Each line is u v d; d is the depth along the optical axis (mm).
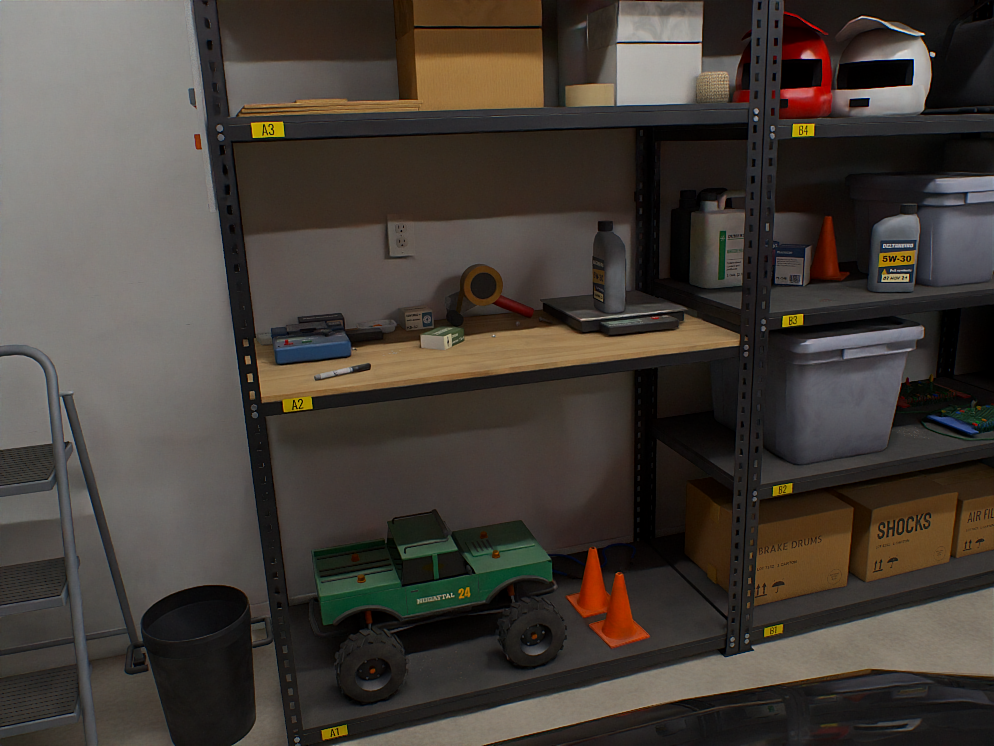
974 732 548
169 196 2123
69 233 2076
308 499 2440
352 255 2300
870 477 2272
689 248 2455
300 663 2199
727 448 2418
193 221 2156
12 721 1748
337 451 2429
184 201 2137
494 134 2332
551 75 2338
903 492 2521
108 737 2042
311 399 1753
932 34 2673
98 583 2318
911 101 2111
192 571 2390
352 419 2419
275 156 2175
